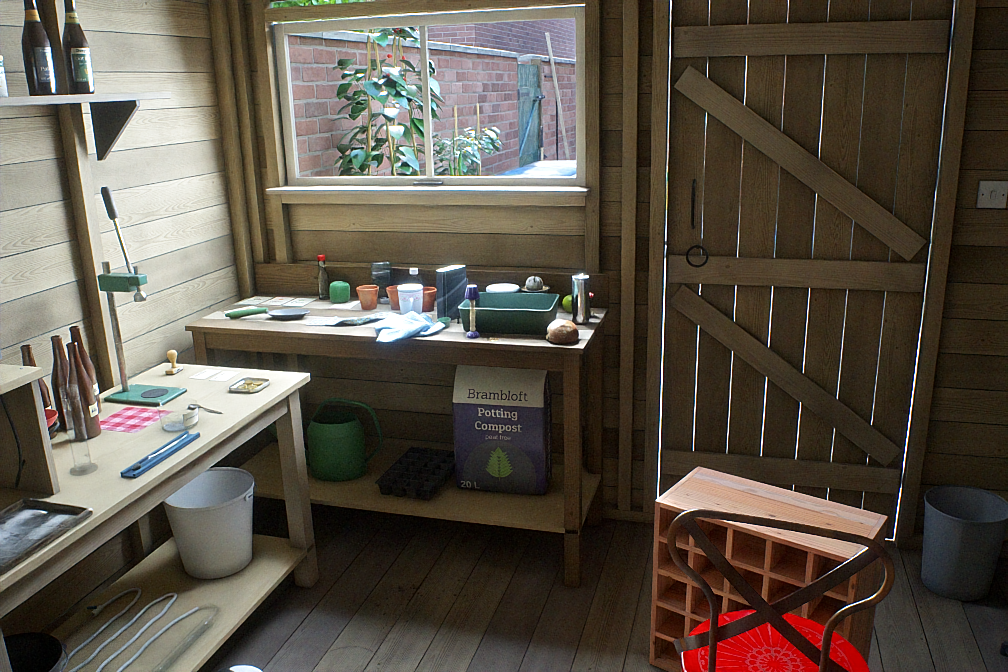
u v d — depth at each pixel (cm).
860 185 267.4
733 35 263.0
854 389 286.4
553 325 256.9
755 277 282.7
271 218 328.9
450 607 268.4
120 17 258.1
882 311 276.5
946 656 236.1
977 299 267.2
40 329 235.4
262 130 319.2
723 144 275.4
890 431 287.0
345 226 321.2
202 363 292.5
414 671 238.9
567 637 251.9
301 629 258.7
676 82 273.8
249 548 266.8
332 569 291.6
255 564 267.8
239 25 304.4
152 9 272.1
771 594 211.9
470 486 298.7
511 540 307.8
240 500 256.5
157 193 280.9
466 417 291.1
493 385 287.6
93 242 247.2
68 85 222.3
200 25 297.1
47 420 199.9
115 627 236.0
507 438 289.9
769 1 259.2
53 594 244.2
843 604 209.7
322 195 314.9
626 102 275.4
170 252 289.5
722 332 291.2
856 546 198.1
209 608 244.7
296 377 263.0
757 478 302.8
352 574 288.3
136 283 236.3
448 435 335.0
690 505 220.7
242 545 262.2
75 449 212.3
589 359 297.7
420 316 276.1
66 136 237.9
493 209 303.3
